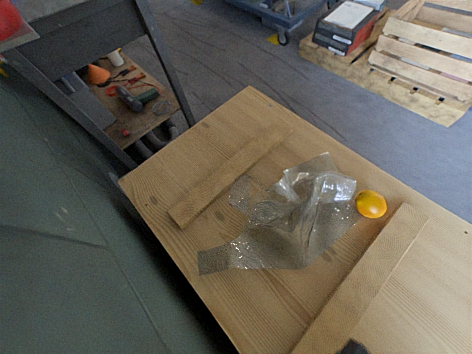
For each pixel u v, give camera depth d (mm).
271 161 626
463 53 1133
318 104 1530
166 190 608
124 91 1224
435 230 501
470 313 428
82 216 413
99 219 471
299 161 619
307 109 1515
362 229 514
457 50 1140
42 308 213
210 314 646
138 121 1180
